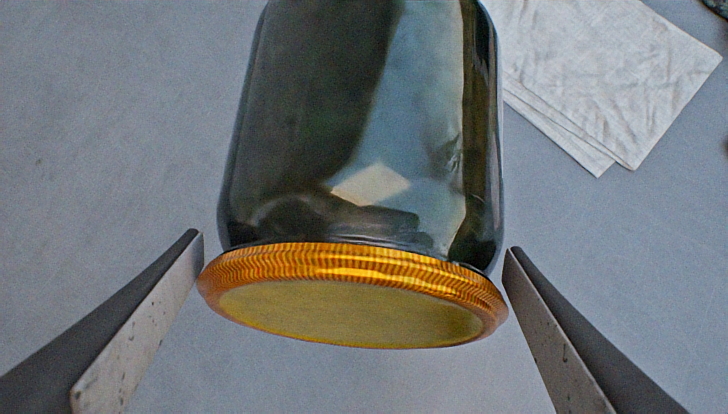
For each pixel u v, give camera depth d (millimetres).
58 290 434
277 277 133
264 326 186
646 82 511
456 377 413
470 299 138
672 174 480
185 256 144
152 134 488
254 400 405
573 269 446
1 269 440
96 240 450
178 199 465
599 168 478
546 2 545
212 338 421
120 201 463
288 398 406
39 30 530
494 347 421
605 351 109
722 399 409
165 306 130
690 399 409
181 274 141
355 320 168
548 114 497
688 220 463
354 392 408
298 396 406
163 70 514
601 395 97
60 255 445
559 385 115
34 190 466
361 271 128
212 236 453
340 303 152
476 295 140
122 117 494
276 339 422
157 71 514
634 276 444
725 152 489
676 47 523
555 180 476
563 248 453
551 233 457
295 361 416
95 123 492
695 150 489
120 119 493
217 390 407
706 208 468
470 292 138
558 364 116
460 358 418
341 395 407
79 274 439
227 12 541
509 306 434
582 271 445
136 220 457
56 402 88
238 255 138
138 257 445
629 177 478
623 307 435
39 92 503
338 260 127
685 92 503
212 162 478
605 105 500
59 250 446
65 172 473
